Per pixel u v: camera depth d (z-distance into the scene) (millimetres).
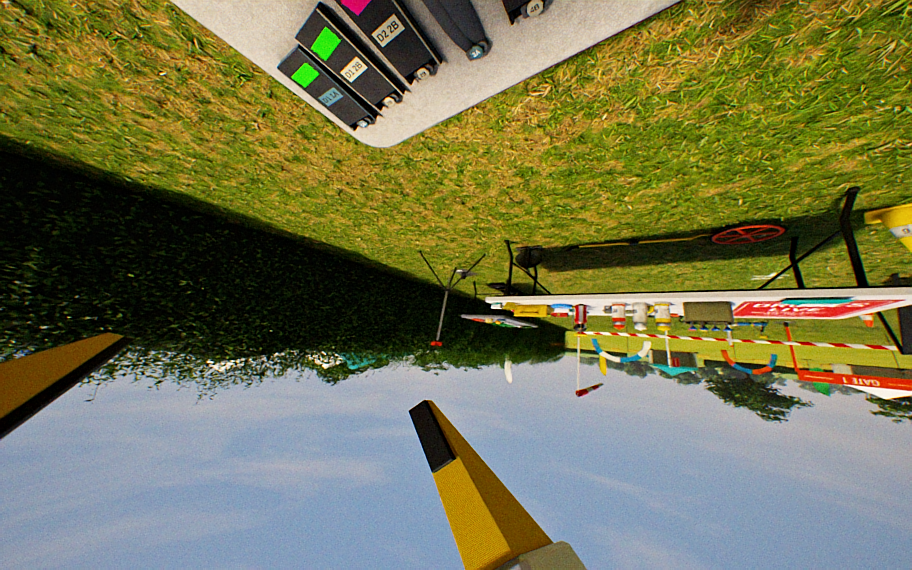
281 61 312
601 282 3181
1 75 1005
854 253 1150
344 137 1169
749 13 639
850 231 1174
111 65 924
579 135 1044
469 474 84
